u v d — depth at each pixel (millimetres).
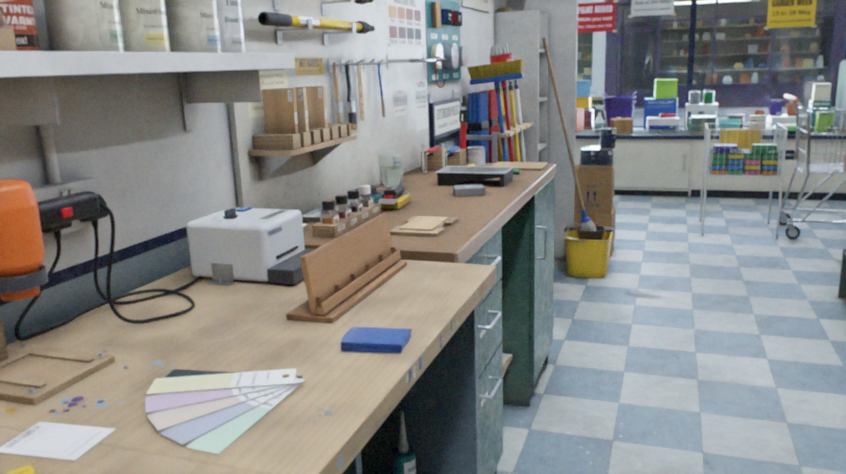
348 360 1059
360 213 1975
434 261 1664
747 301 3896
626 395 2858
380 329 1130
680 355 3223
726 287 4142
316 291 1223
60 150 1278
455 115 3493
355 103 2405
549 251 2963
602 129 4764
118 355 1108
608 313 3785
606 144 4768
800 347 3265
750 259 4690
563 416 2707
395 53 2728
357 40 2397
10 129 1180
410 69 2891
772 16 6955
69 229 1262
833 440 2476
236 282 1470
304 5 2045
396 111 2765
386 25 2630
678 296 4015
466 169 2668
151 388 960
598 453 2444
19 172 1200
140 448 830
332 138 1994
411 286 1404
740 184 6636
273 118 1832
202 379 981
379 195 2266
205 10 1347
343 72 2307
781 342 3329
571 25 4465
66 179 1294
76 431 870
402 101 2821
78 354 1086
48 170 1240
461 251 1666
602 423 2645
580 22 7547
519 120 4082
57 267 1284
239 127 1766
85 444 839
